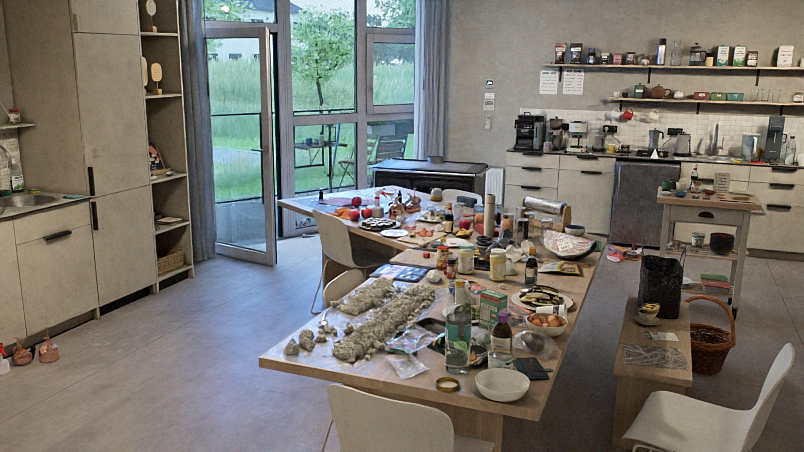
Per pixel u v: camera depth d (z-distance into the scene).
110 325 4.852
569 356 4.422
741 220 4.849
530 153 7.172
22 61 4.688
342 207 4.964
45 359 4.251
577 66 7.401
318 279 5.894
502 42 7.635
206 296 5.453
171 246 5.890
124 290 5.130
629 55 7.061
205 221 6.308
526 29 7.512
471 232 4.306
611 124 7.393
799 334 4.815
